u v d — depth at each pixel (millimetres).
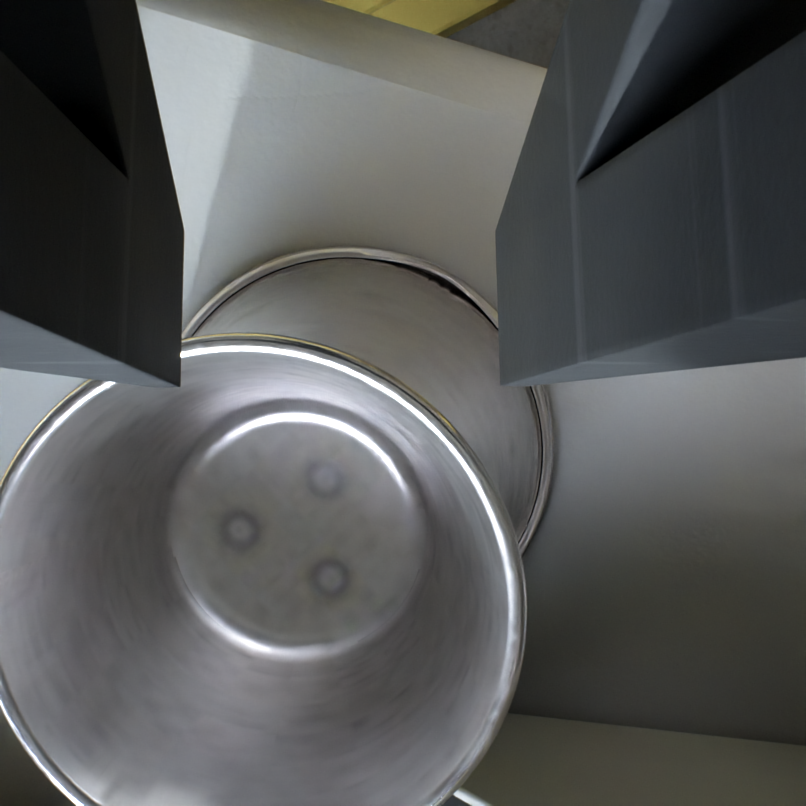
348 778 136
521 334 97
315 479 154
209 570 156
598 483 199
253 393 145
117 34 82
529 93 194
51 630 135
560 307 89
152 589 151
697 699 201
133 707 140
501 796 172
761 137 62
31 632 133
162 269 94
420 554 153
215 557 155
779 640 200
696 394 196
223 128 196
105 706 138
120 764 134
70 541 138
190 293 199
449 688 135
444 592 145
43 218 66
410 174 195
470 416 172
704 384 196
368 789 133
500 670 126
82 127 81
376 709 143
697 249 68
